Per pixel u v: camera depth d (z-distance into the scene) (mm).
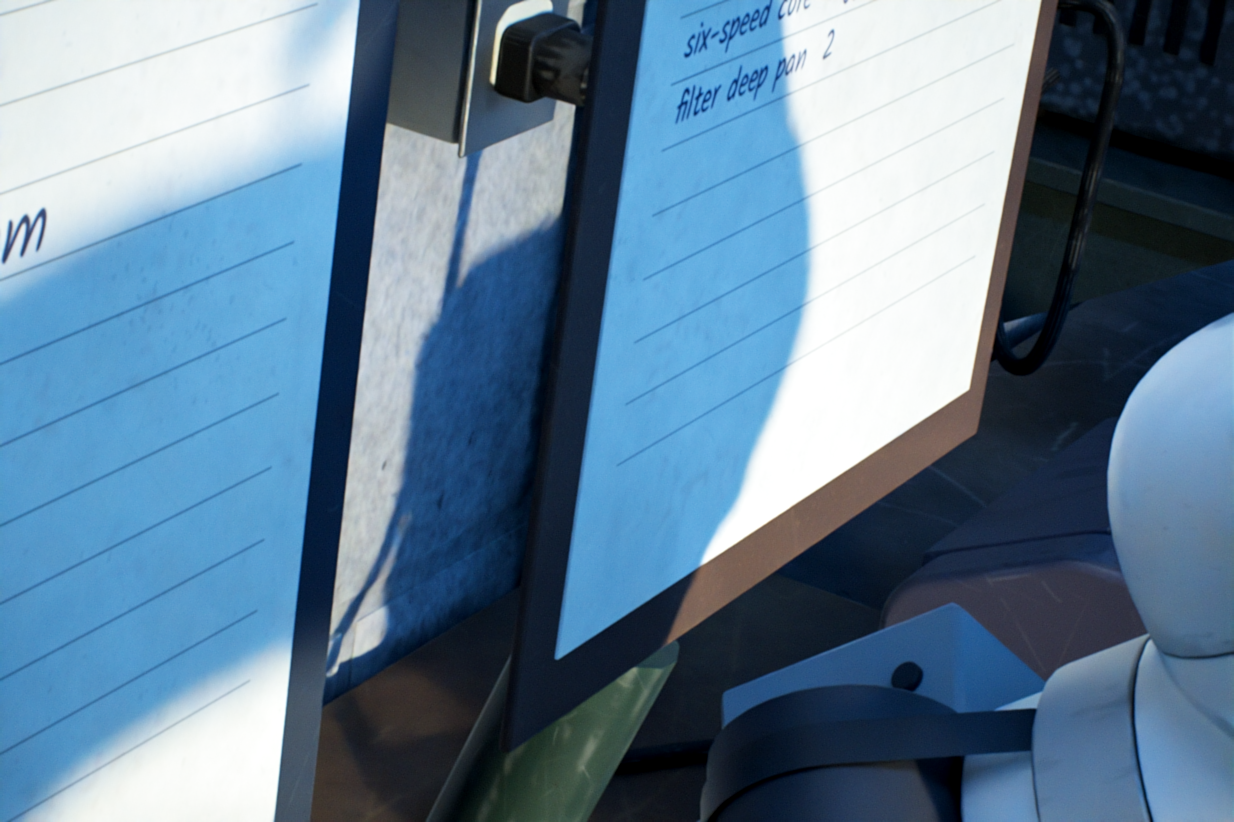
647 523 723
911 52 769
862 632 1325
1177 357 577
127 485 544
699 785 1198
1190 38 1457
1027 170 1473
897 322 812
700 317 714
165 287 536
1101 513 1025
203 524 568
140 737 571
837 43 732
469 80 1100
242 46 534
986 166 832
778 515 786
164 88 519
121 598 553
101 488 538
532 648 694
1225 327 574
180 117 525
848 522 1513
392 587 1272
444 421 1261
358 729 1204
